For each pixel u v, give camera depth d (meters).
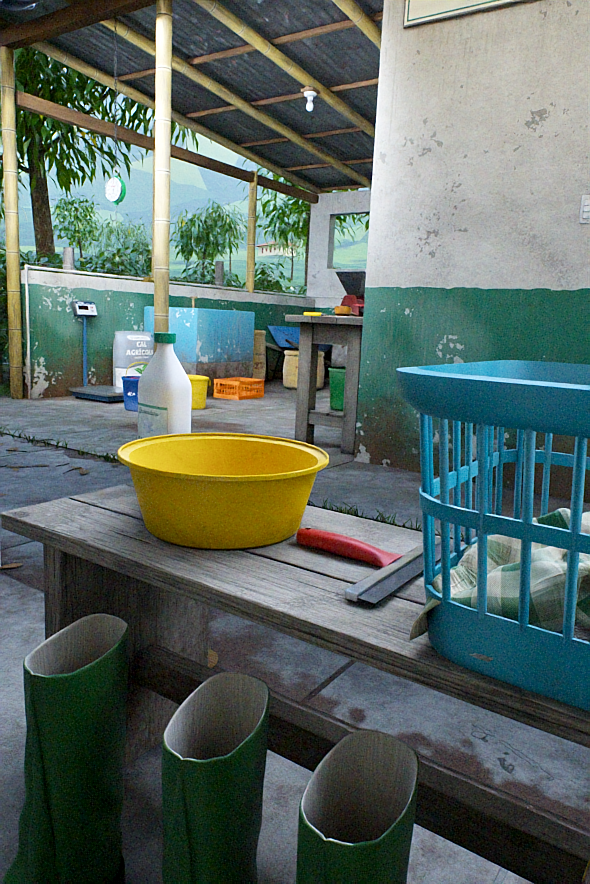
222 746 0.710
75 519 0.942
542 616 0.545
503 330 3.030
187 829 0.595
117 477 2.983
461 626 0.573
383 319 3.370
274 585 0.742
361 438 3.531
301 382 3.876
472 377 0.511
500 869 0.917
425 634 0.642
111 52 5.309
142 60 5.396
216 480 0.785
